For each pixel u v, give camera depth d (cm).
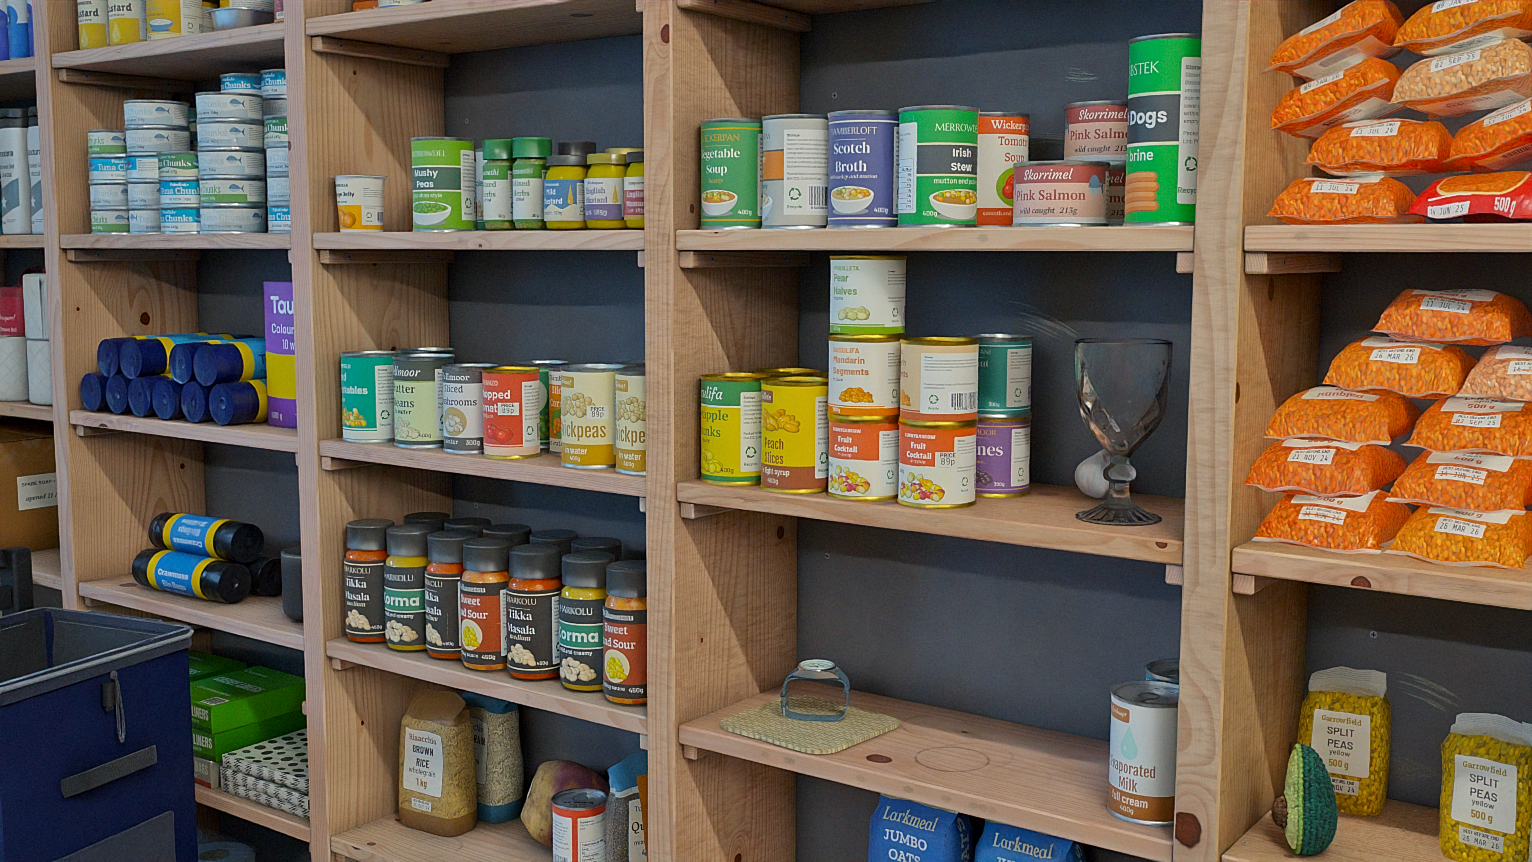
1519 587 110.0
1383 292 135.0
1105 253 150.1
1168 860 128.2
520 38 186.7
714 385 153.8
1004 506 142.1
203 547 216.7
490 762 199.3
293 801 201.8
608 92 186.2
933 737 155.6
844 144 142.1
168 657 199.4
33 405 231.3
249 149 200.7
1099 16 148.2
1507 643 131.6
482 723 200.1
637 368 166.9
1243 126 118.4
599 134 187.7
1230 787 126.7
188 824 204.0
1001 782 142.4
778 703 165.4
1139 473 150.1
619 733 195.0
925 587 165.9
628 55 183.8
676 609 158.0
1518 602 110.2
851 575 171.5
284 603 204.1
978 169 143.7
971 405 140.8
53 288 222.7
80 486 226.5
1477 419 114.5
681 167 153.6
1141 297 148.3
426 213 176.7
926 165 137.2
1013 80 154.2
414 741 196.8
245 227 201.3
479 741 200.5
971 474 141.9
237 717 214.8
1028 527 133.0
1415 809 135.8
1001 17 154.4
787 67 167.3
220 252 235.8
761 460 152.5
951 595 164.0
